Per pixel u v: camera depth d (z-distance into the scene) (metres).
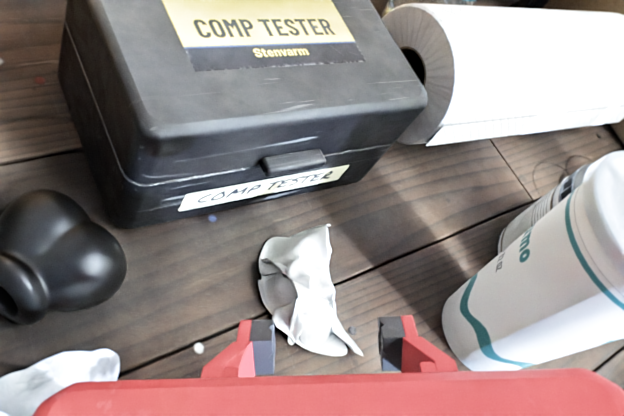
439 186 0.502
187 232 0.378
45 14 0.421
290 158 0.357
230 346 0.240
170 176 0.321
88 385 0.209
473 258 0.474
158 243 0.366
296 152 0.362
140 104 0.289
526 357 0.377
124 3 0.318
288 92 0.336
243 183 0.369
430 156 0.517
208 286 0.365
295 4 0.380
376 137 0.396
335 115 0.346
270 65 0.341
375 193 0.466
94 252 0.298
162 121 0.288
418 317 0.420
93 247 0.298
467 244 0.480
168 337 0.338
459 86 0.429
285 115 0.327
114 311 0.333
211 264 0.373
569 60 0.499
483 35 0.445
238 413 0.195
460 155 0.535
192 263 0.368
